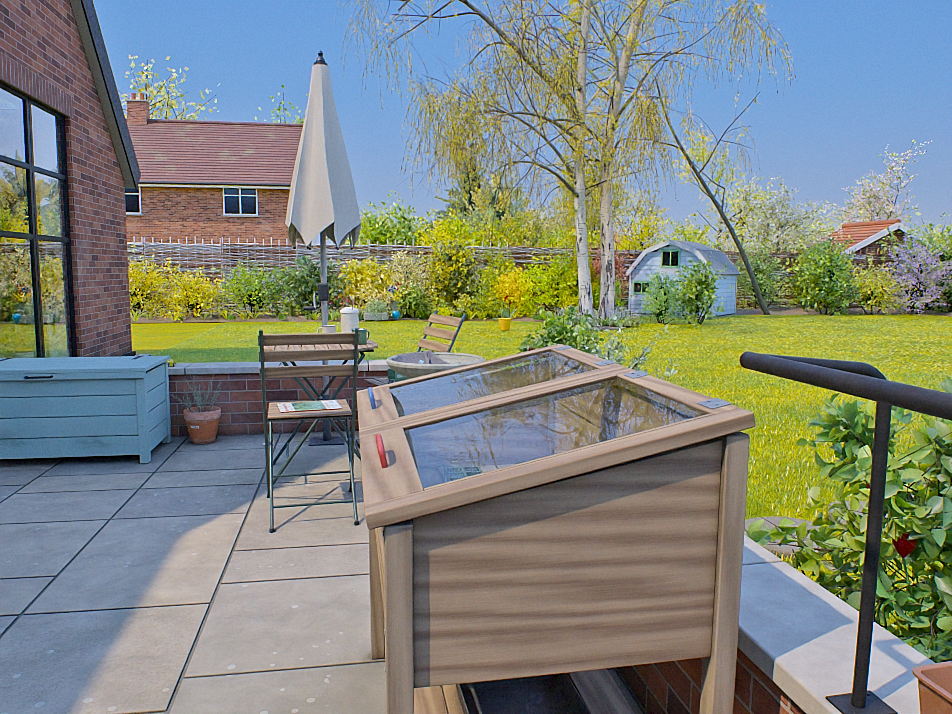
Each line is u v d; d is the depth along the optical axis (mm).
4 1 5903
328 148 4278
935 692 904
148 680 1889
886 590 1594
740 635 1284
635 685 1836
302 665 1980
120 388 3952
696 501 1085
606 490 1055
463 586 1031
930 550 1490
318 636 2140
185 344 11134
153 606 2318
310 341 3040
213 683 1882
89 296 7907
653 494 1070
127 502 3359
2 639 2080
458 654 1042
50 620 2202
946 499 1463
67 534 2926
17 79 6151
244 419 4733
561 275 18082
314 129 4253
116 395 3958
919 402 636
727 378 7943
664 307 15668
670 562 1089
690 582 1100
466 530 1022
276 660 2003
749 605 1371
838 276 19379
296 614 2276
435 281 16786
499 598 1043
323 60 4290
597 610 1075
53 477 3723
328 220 4211
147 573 2563
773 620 1311
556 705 1427
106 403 3947
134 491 3509
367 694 1844
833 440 1879
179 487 3596
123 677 1901
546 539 1046
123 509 3245
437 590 1024
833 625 1290
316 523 3096
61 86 7140
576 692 1397
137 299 16250
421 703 1437
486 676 1054
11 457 3885
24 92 6326
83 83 7752
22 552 2730
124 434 3984
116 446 3983
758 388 7233
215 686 1869
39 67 6613
